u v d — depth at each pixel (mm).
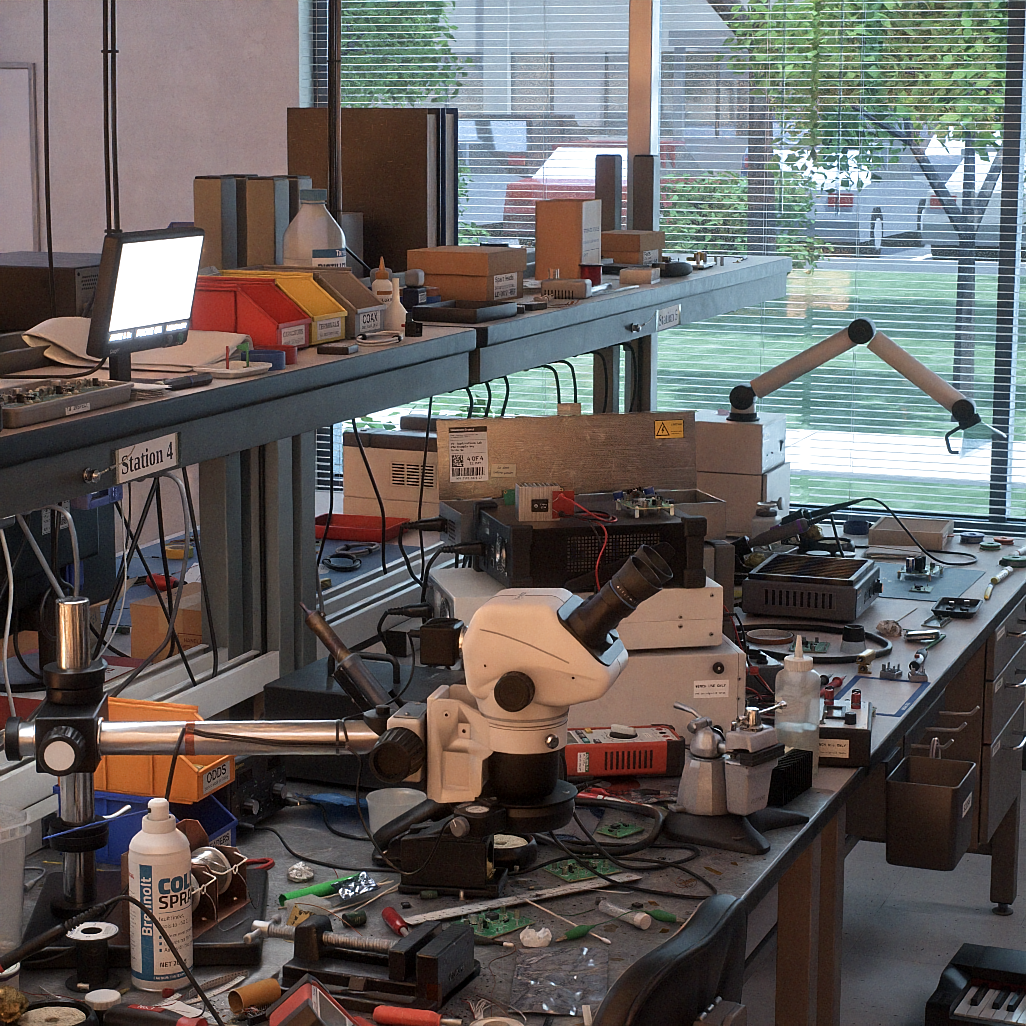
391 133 4425
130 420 2560
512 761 2518
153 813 2469
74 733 2526
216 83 6825
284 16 6715
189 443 2711
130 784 2869
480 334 3508
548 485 3414
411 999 2429
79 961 2489
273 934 2536
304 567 3689
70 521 2777
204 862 2653
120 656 3677
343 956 2531
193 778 2837
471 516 3577
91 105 6985
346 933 2660
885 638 4144
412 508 5187
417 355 3276
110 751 2564
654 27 5268
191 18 6822
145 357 2954
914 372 4956
